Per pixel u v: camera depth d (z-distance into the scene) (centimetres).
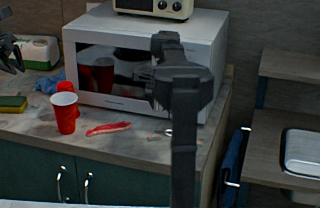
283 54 138.8
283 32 140.2
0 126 119.7
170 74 64.5
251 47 146.3
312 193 120.2
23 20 170.0
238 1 140.0
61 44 167.4
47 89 138.8
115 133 118.0
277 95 151.8
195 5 145.3
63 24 165.5
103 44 118.1
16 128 119.0
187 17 122.9
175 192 68.4
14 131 117.5
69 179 122.5
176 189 68.2
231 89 153.8
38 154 121.6
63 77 146.2
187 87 64.4
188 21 125.9
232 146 142.5
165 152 110.2
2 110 126.2
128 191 117.3
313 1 132.0
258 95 150.4
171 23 123.6
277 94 151.6
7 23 173.3
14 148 123.8
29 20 169.1
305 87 147.0
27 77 151.1
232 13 142.6
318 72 125.9
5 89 141.9
